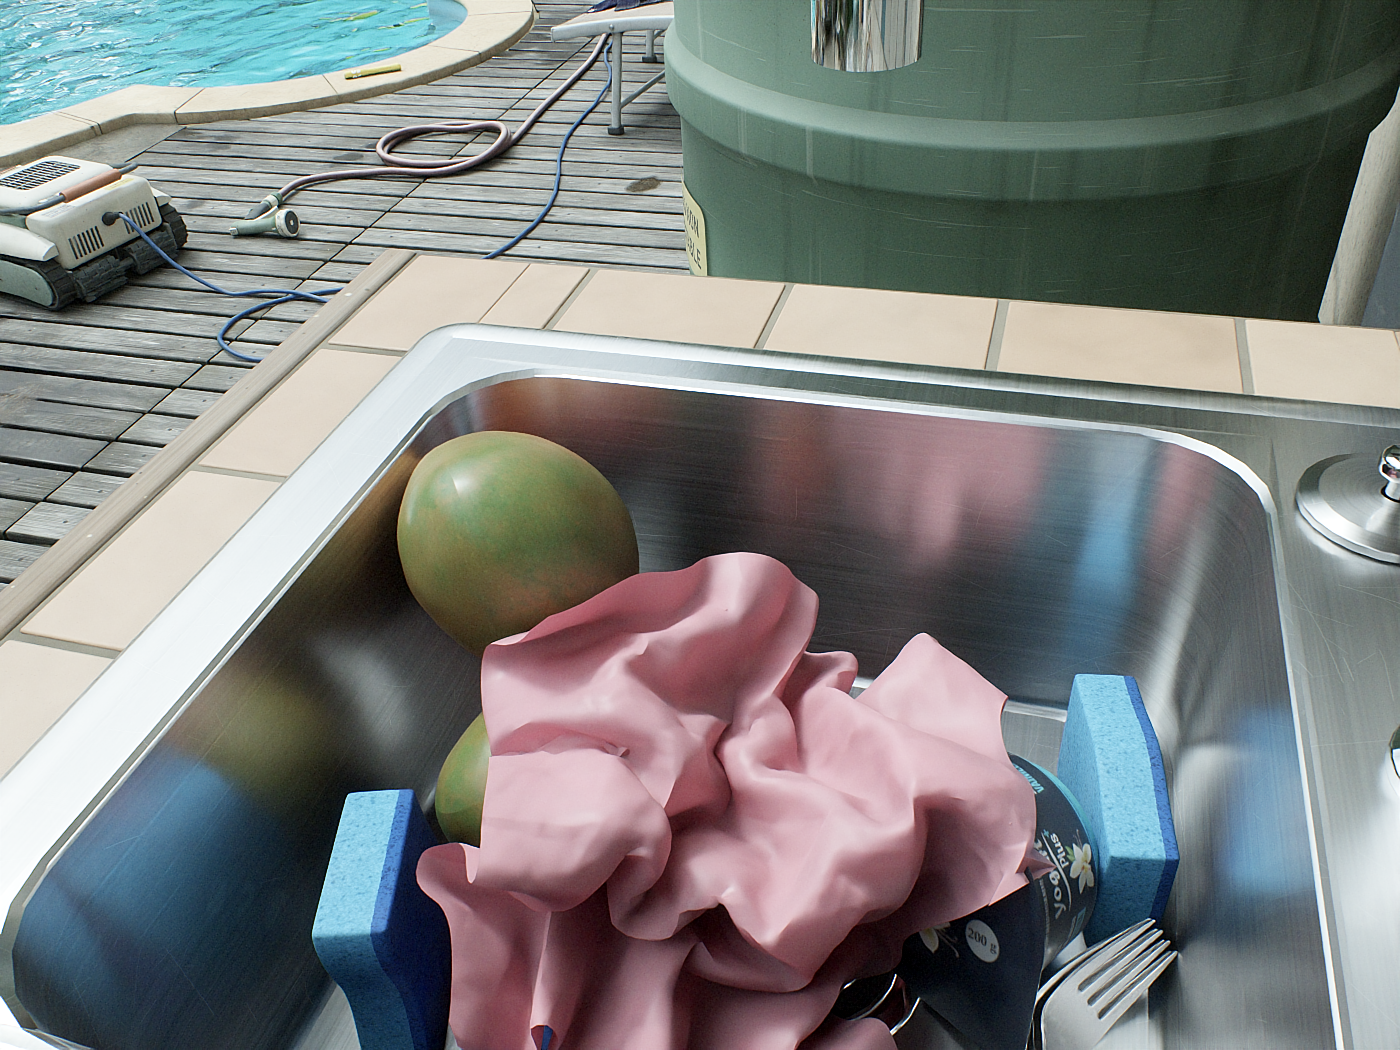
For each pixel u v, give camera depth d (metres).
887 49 0.265
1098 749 0.487
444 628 0.503
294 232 2.997
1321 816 0.348
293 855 0.478
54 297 2.716
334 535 0.490
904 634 0.605
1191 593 0.526
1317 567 0.434
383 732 0.536
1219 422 0.512
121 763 0.391
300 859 0.483
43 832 0.370
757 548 0.603
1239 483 0.488
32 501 2.148
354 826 0.444
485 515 0.456
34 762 0.391
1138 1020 0.471
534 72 3.996
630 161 3.292
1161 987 0.479
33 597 0.466
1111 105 0.718
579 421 0.592
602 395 0.580
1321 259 0.873
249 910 0.454
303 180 3.264
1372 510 0.446
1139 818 0.466
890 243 0.806
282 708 0.465
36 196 2.699
